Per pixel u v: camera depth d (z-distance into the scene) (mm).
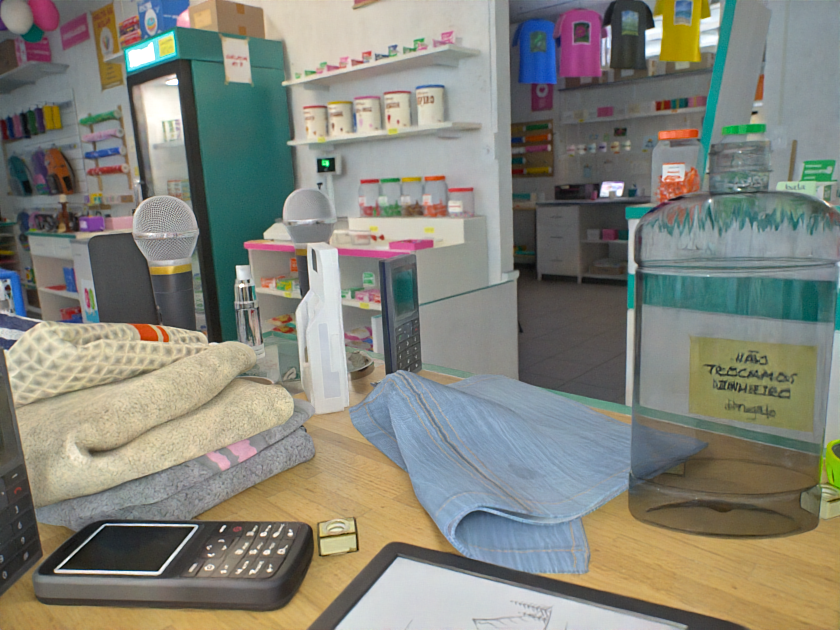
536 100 7407
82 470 287
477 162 2793
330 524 317
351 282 3006
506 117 2732
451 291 2669
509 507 305
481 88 2708
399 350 555
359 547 316
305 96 3482
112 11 4783
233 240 3351
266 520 345
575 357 4064
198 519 350
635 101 6639
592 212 6752
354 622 251
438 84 2857
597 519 330
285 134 3525
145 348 397
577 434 420
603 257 7054
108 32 4889
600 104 6899
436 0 2780
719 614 256
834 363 1409
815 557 290
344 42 3205
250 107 3345
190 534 306
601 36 6409
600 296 5971
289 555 285
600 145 6774
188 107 3092
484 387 530
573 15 6224
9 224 6729
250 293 659
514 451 386
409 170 3071
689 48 5722
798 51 3175
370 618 253
